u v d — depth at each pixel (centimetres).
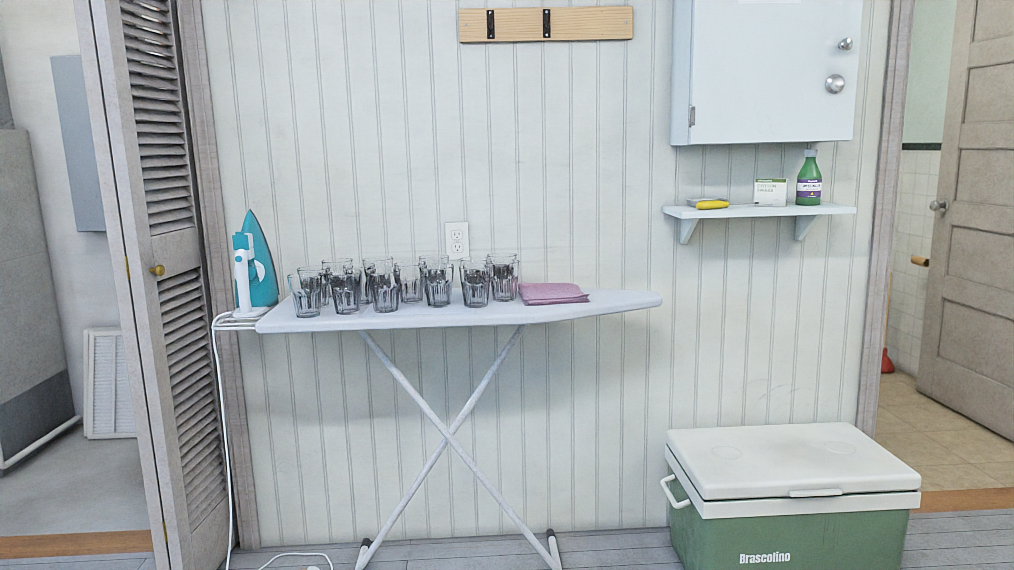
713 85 182.4
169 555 190.8
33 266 301.4
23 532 236.6
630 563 210.5
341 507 222.9
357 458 219.6
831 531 186.2
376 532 225.3
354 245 205.5
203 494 205.1
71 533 235.2
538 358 215.7
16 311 289.3
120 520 242.7
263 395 213.7
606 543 221.3
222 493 217.3
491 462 222.2
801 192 197.5
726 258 212.0
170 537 189.5
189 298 198.1
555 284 196.3
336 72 195.1
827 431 212.0
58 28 293.8
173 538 189.5
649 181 205.9
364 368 213.6
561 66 197.8
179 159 195.1
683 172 205.9
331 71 194.9
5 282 283.2
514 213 205.9
